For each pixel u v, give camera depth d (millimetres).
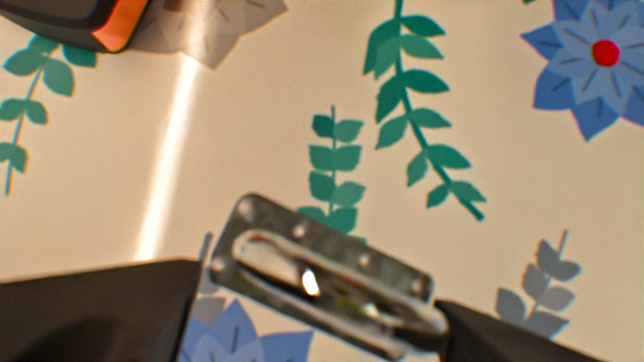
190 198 197
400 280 97
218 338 190
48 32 190
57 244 197
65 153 201
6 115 204
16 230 198
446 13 203
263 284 69
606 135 194
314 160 197
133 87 204
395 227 193
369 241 192
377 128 198
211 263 93
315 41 203
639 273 187
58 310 60
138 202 198
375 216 193
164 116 202
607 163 193
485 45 200
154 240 195
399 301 66
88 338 57
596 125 195
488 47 200
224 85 202
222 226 195
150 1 206
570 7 201
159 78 204
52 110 204
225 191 197
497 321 95
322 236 96
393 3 204
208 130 200
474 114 197
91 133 202
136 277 80
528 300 187
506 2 202
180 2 208
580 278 188
